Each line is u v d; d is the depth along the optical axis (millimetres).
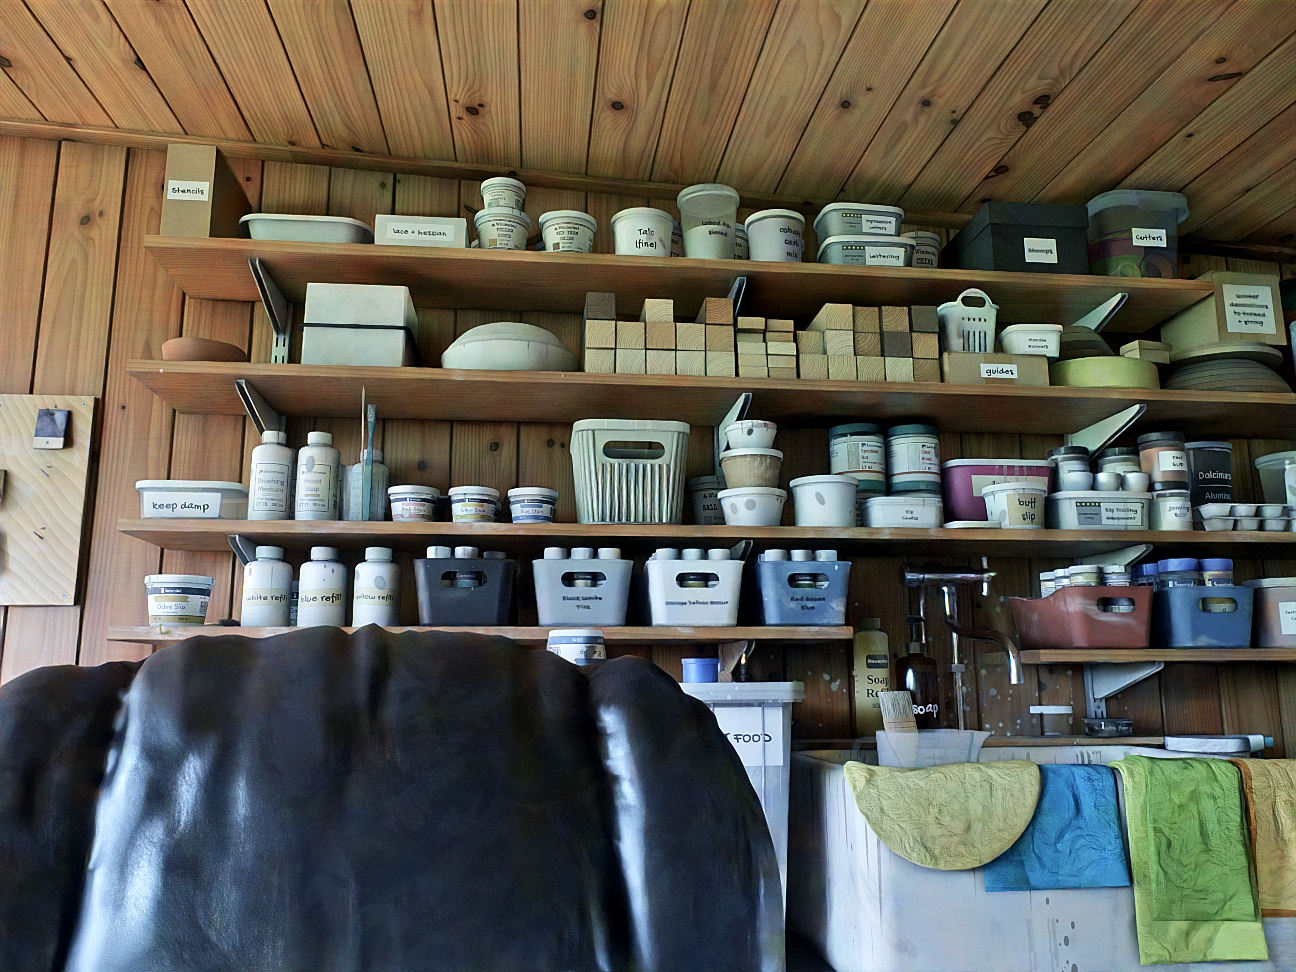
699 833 626
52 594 1588
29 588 1586
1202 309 1746
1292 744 1801
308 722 583
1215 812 1187
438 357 1748
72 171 1732
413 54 1471
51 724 563
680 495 1544
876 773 1160
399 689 611
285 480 1491
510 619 1553
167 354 1516
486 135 1680
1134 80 1450
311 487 1482
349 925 538
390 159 1757
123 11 1403
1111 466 1765
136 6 1391
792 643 1671
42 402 1641
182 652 601
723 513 1584
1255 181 1707
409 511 1481
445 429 1726
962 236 1776
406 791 578
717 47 1422
